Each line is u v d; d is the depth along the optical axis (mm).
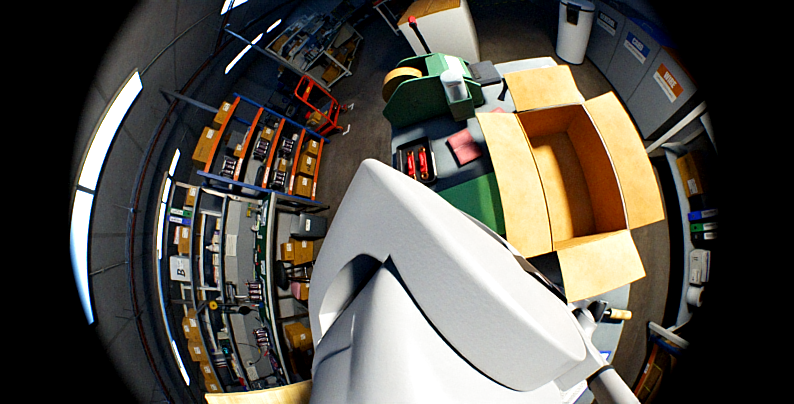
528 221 219
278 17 2503
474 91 386
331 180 2151
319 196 2255
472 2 1397
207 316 806
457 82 309
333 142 2359
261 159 1845
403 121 561
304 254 1994
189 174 2342
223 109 982
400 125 585
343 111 2362
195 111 1508
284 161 2010
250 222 1611
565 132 273
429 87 397
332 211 2001
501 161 254
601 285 94
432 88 400
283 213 2115
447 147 490
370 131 1907
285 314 1750
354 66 2829
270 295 1137
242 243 1464
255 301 1402
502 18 1062
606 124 121
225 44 940
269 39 3717
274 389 97
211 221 3087
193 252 797
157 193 821
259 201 1565
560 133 283
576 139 234
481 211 392
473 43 917
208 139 888
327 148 2426
